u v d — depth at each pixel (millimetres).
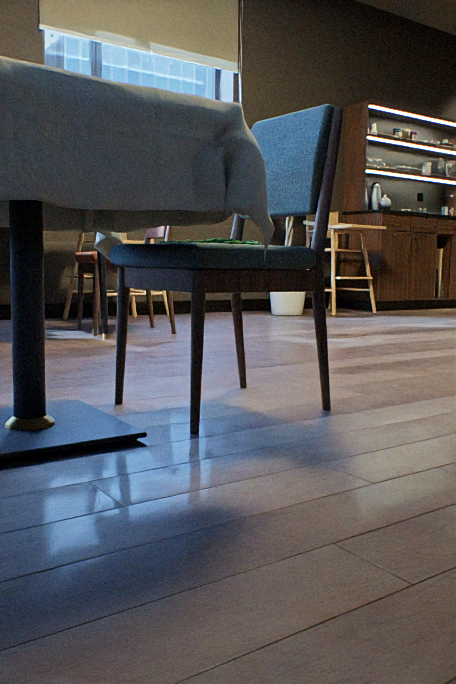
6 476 1249
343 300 6231
